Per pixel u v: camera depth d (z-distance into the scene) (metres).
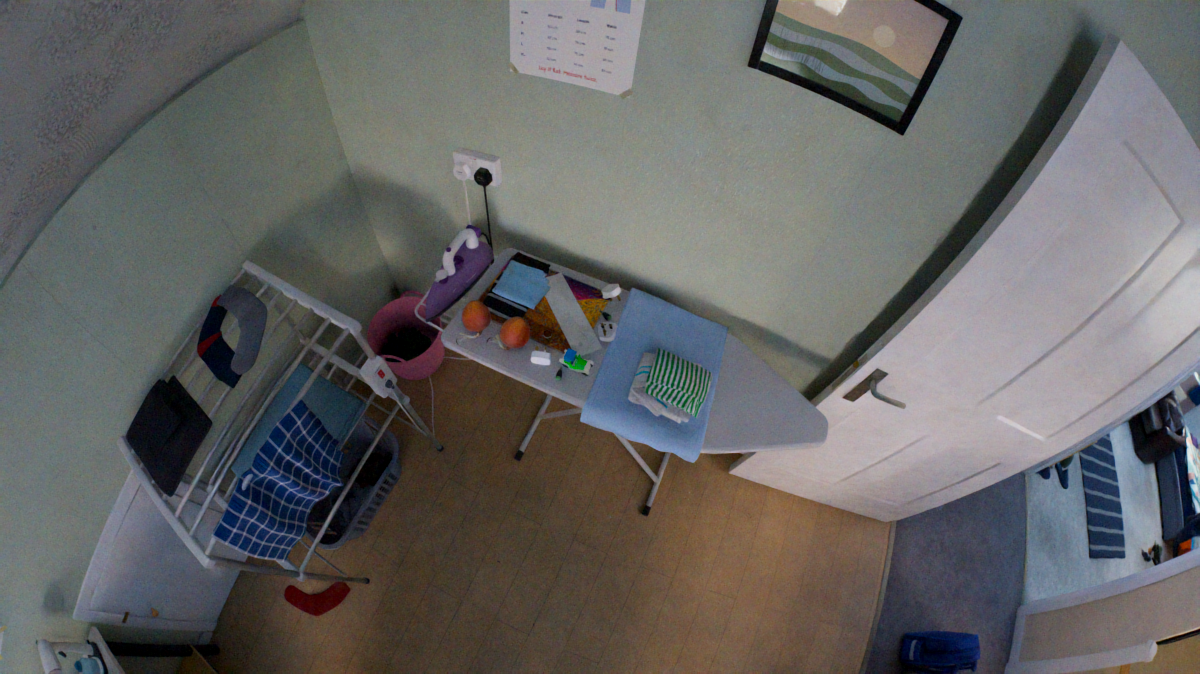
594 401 1.010
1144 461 1.734
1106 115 0.241
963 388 0.838
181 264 0.840
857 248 0.852
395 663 1.254
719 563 1.591
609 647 1.384
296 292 0.980
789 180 0.811
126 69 0.388
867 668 1.282
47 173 0.320
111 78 0.360
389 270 1.901
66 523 0.482
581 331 1.117
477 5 0.740
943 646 1.068
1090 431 0.661
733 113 0.751
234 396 1.188
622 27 0.690
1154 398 0.810
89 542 0.562
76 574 0.481
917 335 0.792
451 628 1.372
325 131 1.191
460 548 1.558
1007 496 1.724
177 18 0.421
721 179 0.887
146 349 0.781
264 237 1.128
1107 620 0.610
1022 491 1.735
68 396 0.519
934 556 1.565
